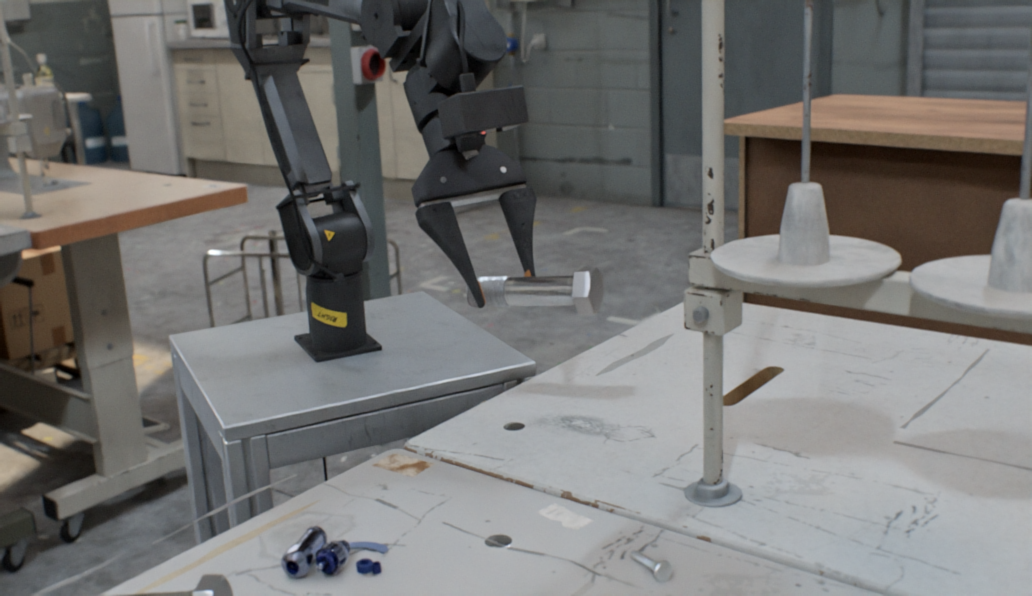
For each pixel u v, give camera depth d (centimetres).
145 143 778.3
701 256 85.1
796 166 261.6
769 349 124.4
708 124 82.7
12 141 233.1
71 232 230.2
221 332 137.8
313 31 735.2
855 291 77.9
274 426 109.8
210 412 114.4
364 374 120.3
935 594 74.7
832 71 521.1
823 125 246.6
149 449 289.7
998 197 230.2
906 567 78.3
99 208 245.0
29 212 237.8
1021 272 70.1
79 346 257.0
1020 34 459.8
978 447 96.8
